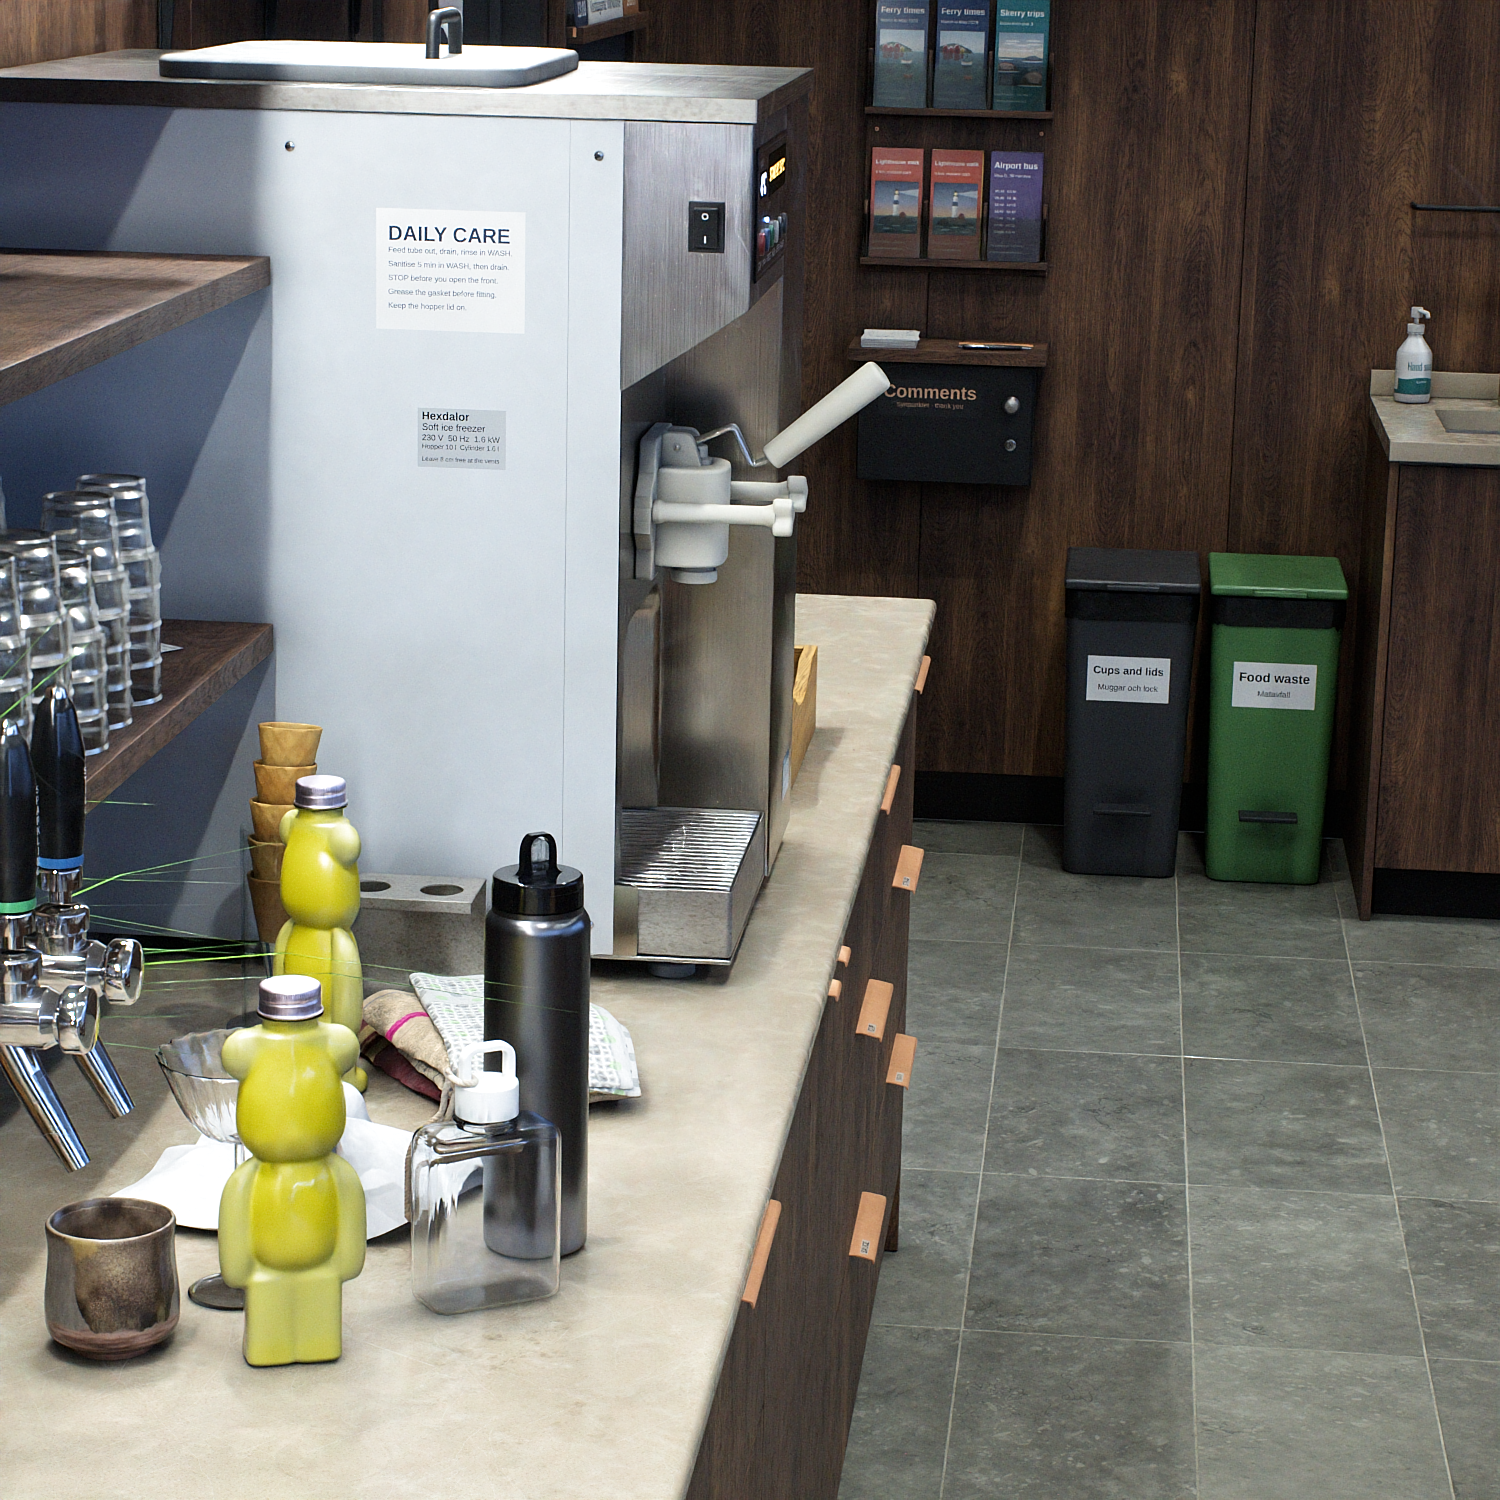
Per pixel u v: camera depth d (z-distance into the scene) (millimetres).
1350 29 6976
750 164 2978
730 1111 2832
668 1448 2222
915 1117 5623
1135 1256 5073
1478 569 6586
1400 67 6983
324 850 2788
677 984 3154
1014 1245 5103
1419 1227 5209
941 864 7079
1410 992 6324
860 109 7106
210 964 3180
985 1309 4872
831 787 3853
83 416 3084
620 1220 2597
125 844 3168
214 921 3175
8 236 3055
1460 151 7007
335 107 2999
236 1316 2409
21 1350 2345
